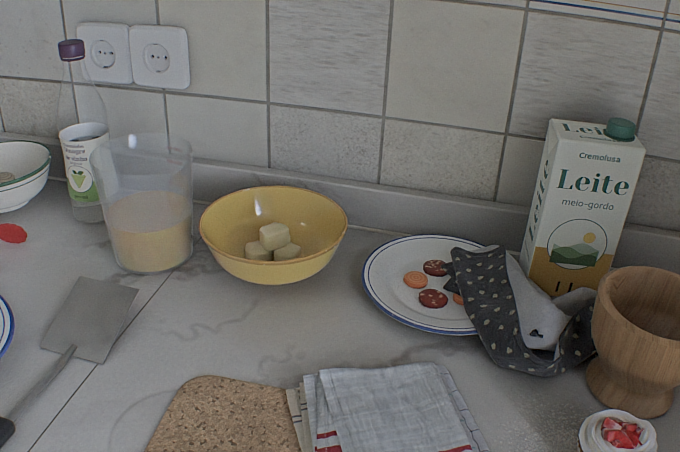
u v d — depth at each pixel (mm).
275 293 683
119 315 605
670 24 607
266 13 718
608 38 633
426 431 493
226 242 731
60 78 835
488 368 591
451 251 727
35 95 860
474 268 698
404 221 788
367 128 759
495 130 719
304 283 701
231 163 827
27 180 777
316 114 767
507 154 730
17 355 575
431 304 659
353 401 517
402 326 642
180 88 783
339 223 717
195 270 714
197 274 707
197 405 532
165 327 625
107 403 532
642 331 479
